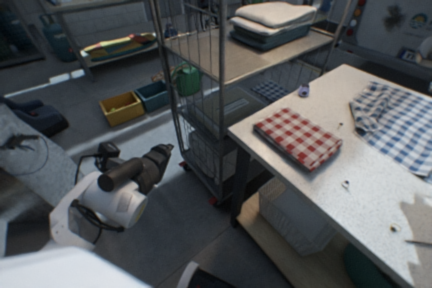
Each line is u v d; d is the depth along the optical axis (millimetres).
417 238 489
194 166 1506
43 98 2421
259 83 1499
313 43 1009
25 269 56
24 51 3184
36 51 3169
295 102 867
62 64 3024
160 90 2470
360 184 591
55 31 2755
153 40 2999
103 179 348
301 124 722
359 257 914
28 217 1353
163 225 1397
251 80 1527
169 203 1509
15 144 997
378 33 3091
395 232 498
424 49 384
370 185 589
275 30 886
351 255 991
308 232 1171
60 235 314
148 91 2369
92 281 59
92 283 58
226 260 1252
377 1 2939
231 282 1173
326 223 1207
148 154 517
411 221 517
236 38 1041
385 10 2915
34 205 1234
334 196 564
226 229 1384
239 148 812
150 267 1223
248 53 915
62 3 2130
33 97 2434
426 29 2683
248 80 1527
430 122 782
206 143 1211
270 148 686
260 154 668
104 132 2024
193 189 1591
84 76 2782
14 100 2390
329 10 4860
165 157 546
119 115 2047
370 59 3283
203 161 1392
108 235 1348
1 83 2648
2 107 961
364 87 954
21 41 2847
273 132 695
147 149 1872
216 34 1084
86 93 2497
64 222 326
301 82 2697
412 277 434
